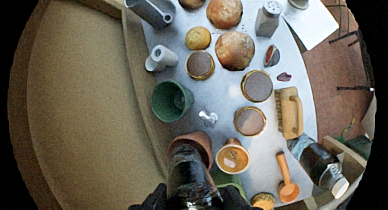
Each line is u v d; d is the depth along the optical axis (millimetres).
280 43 219
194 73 281
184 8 296
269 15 154
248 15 236
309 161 131
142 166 290
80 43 195
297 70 212
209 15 241
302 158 154
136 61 293
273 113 249
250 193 288
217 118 296
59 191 86
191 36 265
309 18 254
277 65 231
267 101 252
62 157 121
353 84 489
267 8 145
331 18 191
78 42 189
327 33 228
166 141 320
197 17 287
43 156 85
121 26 346
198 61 273
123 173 230
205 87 306
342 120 610
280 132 245
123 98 303
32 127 78
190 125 336
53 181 85
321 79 705
